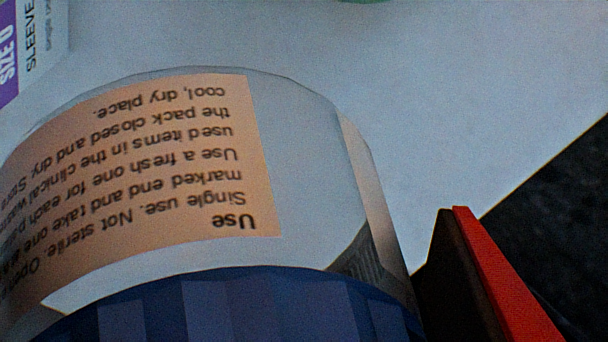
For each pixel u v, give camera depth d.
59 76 0.312
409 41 0.263
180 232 0.145
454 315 0.153
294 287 0.143
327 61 0.275
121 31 0.296
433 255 0.164
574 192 1.383
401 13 0.261
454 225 0.160
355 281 0.147
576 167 1.368
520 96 0.258
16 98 0.322
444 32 0.259
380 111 0.274
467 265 0.152
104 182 0.153
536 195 1.406
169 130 0.157
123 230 0.147
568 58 0.249
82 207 0.152
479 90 0.261
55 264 0.148
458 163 0.271
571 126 0.255
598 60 0.246
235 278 0.142
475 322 0.145
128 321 0.139
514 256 1.362
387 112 0.274
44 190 0.158
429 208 0.280
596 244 1.401
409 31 0.262
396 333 0.148
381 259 0.155
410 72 0.267
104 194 0.152
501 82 0.258
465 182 0.273
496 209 1.400
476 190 0.273
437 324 0.160
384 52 0.267
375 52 0.268
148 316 0.139
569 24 0.246
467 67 0.260
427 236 0.284
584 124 0.254
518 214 1.417
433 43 0.261
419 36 0.262
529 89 0.256
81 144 0.159
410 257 0.289
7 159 0.169
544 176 1.391
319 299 0.143
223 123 0.158
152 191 0.150
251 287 0.141
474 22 0.255
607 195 1.367
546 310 1.346
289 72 0.280
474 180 0.272
